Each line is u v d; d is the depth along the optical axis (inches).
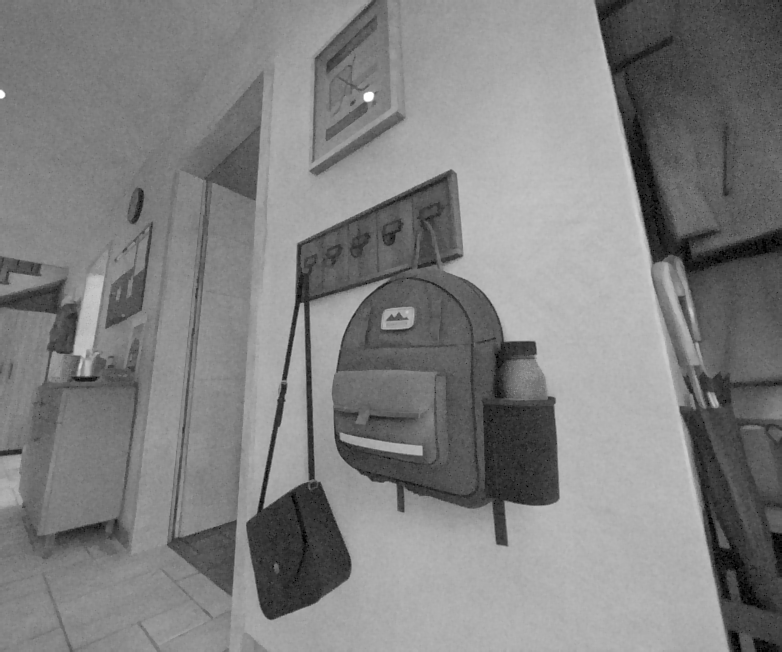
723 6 30.01
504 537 21.87
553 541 20.14
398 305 24.26
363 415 20.10
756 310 32.32
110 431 71.95
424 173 30.94
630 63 30.51
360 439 21.08
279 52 54.82
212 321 81.66
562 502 20.13
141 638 41.99
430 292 22.65
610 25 27.40
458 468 18.84
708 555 16.02
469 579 22.99
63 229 152.36
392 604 26.55
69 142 99.88
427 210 29.21
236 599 39.35
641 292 19.09
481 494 18.69
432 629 24.16
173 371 73.58
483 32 28.95
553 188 23.18
